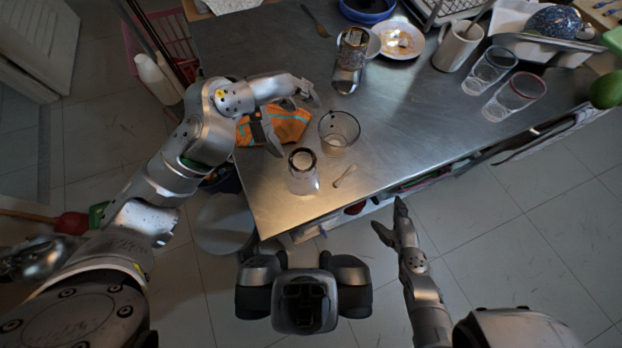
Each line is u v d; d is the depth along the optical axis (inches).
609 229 50.76
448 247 48.08
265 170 19.55
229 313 42.13
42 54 55.16
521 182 54.56
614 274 47.09
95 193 50.19
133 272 6.77
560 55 22.62
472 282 45.57
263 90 11.71
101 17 72.41
